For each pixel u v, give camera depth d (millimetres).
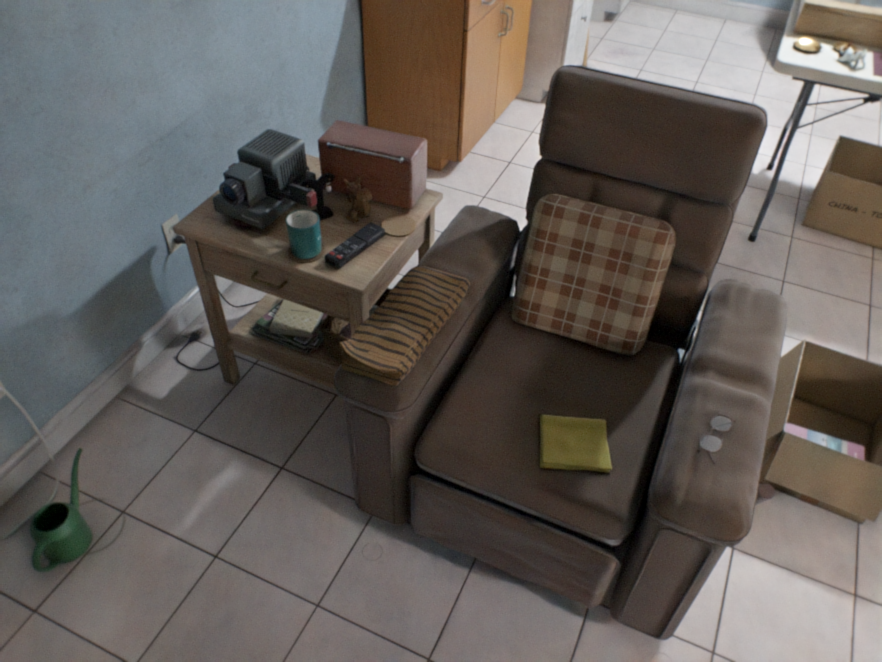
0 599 1811
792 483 1973
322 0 2661
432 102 3038
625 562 1678
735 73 4052
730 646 1780
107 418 2220
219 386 2324
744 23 4563
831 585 1903
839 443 2114
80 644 1739
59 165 1833
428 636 1776
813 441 2116
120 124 1972
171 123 2149
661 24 4514
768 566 1935
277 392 2313
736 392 1526
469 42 2819
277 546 1935
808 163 3394
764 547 1974
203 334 2487
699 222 1690
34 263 1858
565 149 1721
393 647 1755
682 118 1591
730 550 1965
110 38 1853
